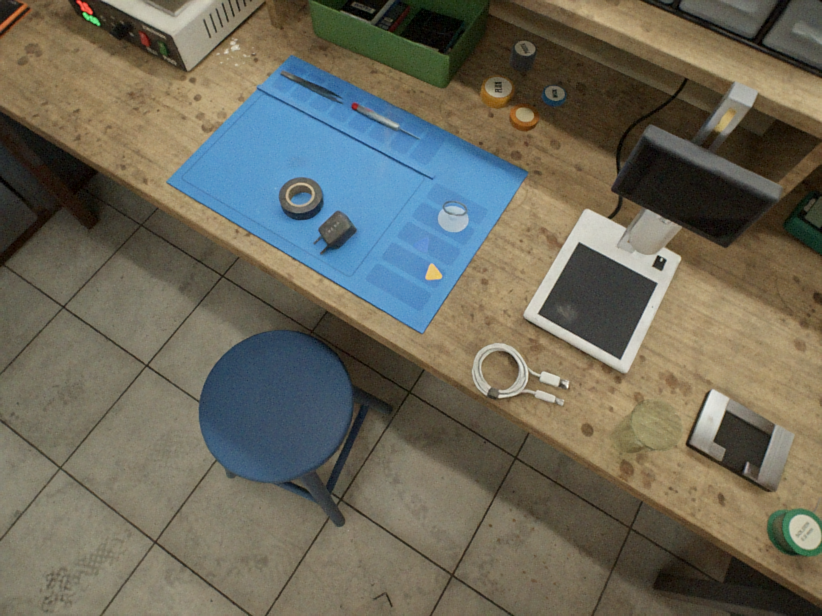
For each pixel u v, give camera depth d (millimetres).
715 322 727
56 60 895
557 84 891
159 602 1264
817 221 756
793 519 600
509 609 1272
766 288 749
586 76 900
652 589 1294
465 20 934
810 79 569
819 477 648
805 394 689
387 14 919
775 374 699
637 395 685
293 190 779
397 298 728
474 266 754
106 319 1544
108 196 1709
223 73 888
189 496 1359
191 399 1457
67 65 891
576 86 890
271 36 923
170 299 1572
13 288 1577
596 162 829
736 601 969
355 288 733
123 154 820
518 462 1408
